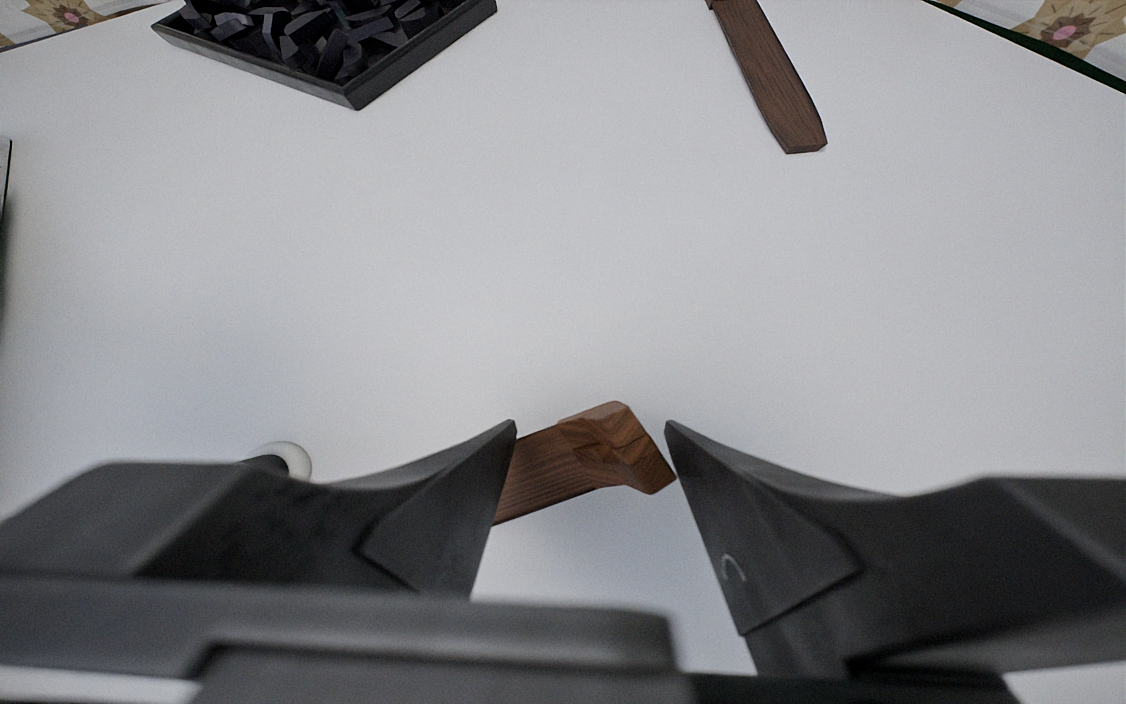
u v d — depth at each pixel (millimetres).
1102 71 278
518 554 162
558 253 224
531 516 168
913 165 224
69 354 229
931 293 191
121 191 287
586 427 133
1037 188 210
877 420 169
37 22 394
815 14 291
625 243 222
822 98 254
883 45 269
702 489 98
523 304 212
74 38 397
